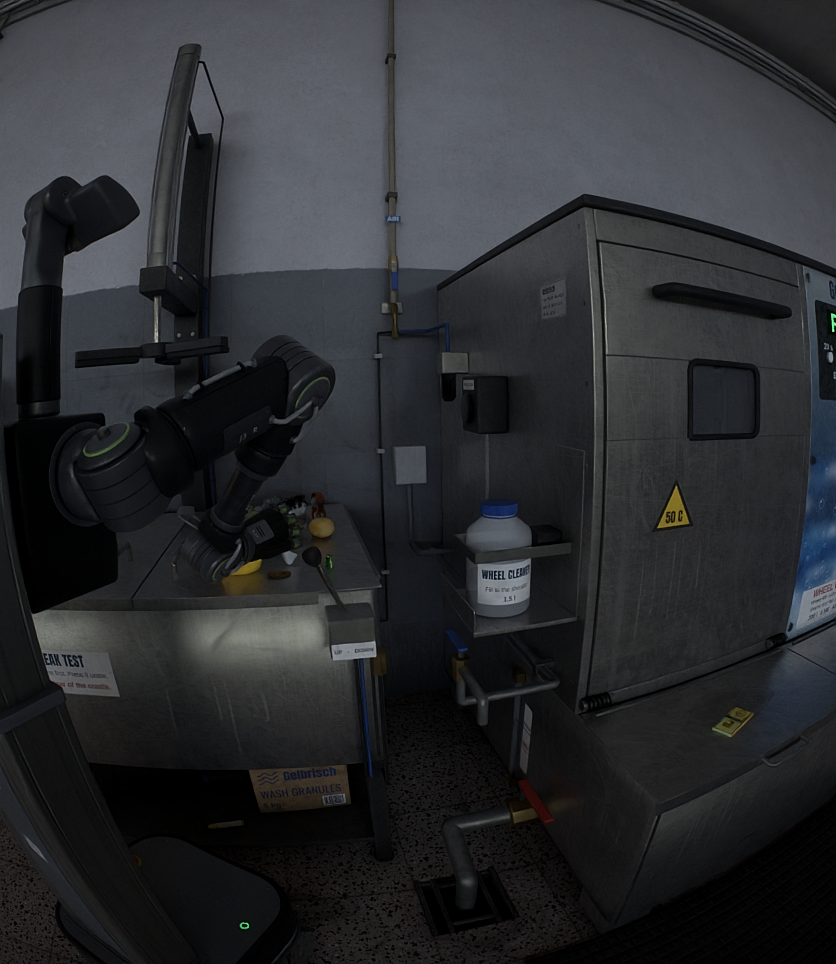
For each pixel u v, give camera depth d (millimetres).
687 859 746
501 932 849
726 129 1973
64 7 1192
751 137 2014
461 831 1051
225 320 1662
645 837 696
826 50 1635
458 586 1749
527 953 772
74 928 505
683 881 766
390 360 1800
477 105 1721
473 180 1766
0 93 1225
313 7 1506
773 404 984
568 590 1002
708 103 1933
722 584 1013
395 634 1941
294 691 991
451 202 1763
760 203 2066
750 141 2015
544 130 1791
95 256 1515
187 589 957
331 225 1689
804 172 2127
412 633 1954
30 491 474
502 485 1330
